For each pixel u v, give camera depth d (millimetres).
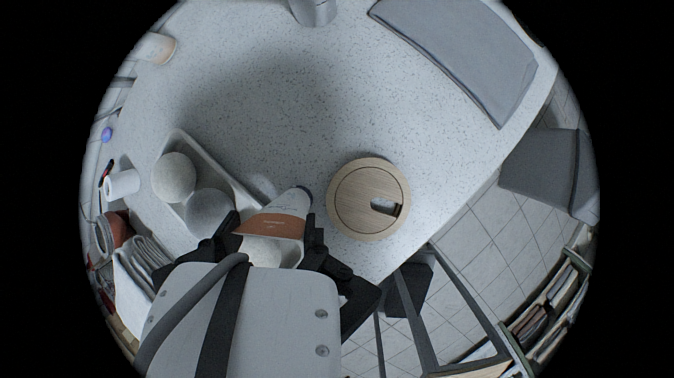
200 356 54
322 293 102
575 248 1071
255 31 223
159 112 254
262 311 86
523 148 879
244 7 210
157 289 100
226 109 252
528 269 1255
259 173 272
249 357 65
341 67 234
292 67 236
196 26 215
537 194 762
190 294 74
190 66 235
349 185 252
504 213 1164
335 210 260
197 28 216
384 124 250
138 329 241
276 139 260
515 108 224
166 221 299
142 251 268
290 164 267
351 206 258
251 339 72
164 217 297
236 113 253
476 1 175
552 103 930
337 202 257
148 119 256
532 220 1161
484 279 1284
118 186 228
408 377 1574
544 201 712
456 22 199
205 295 88
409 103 241
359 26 218
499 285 1294
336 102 246
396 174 246
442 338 1430
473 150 250
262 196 279
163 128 260
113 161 276
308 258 134
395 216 263
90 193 293
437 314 1367
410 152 256
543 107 955
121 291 217
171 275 97
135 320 234
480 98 221
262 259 232
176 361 53
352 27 219
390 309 1073
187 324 71
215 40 225
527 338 1053
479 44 204
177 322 62
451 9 191
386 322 1398
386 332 1421
